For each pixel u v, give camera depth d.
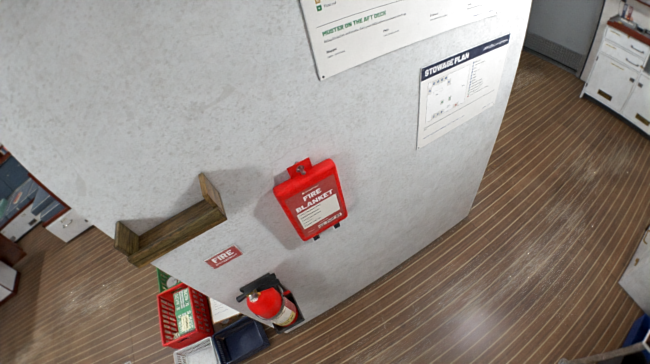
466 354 1.168
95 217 0.447
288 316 0.933
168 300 1.673
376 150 0.763
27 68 0.243
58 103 0.301
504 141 2.043
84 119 0.340
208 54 0.393
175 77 0.387
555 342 1.064
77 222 2.187
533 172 1.789
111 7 0.274
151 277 1.821
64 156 0.350
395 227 1.179
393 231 1.196
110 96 0.346
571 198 1.574
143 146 0.426
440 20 0.567
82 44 0.279
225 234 0.673
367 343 1.318
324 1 0.424
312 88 0.533
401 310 1.400
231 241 0.701
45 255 2.199
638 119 1.684
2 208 2.269
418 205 1.155
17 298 1.837
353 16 0.468
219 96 0.447
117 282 1.833
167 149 0.455
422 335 1.287
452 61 0.677
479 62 0.738
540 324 1.152
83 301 1.745
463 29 0.625
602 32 1.893
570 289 1.213
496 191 1.762
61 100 0.302
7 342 1.452
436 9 0.542
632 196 1.424
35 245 2.351
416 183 1.014
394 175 0.896
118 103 0.360
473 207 1.723
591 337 1.003
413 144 0.838
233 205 0.625
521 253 1.440
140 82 0.361
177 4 0.322
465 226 1.648
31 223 2.495
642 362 0.660
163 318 1.423
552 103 2.232
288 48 0.455
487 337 1.195
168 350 1.428
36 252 2.263
